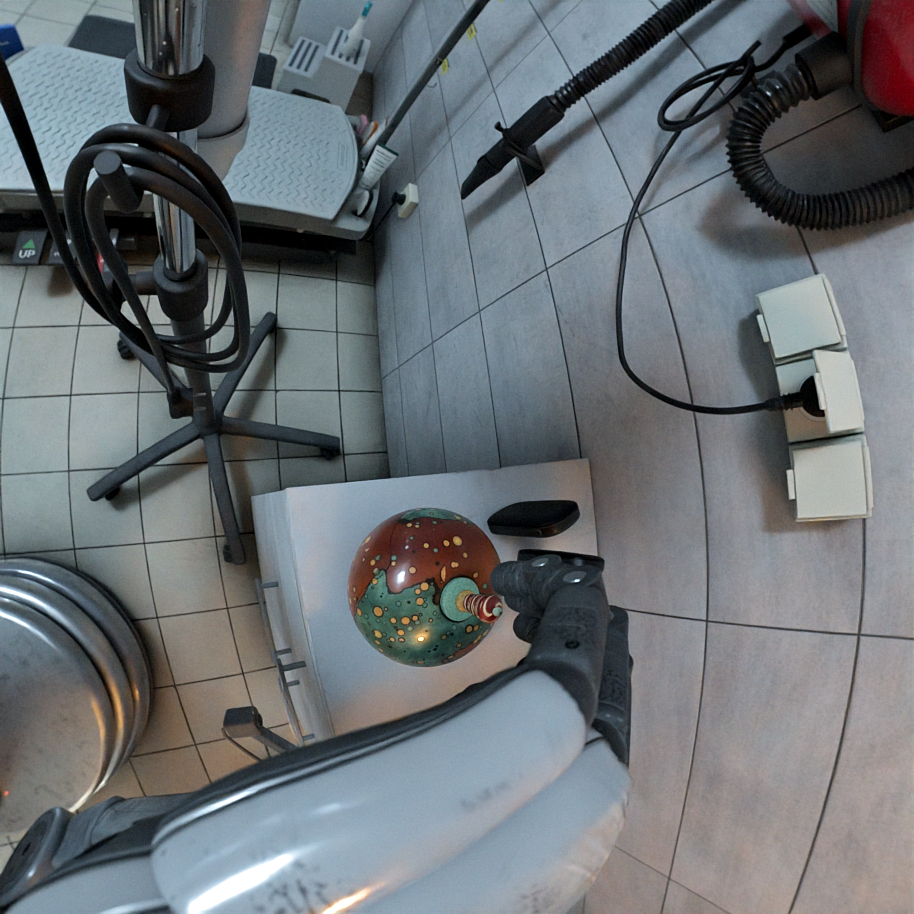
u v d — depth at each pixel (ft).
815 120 0.687
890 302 0.660
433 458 3.108
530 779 0.165
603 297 1.679
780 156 0.837
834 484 0.793
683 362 1.376
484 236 2.390
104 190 0.272
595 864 0.182
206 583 2.651
